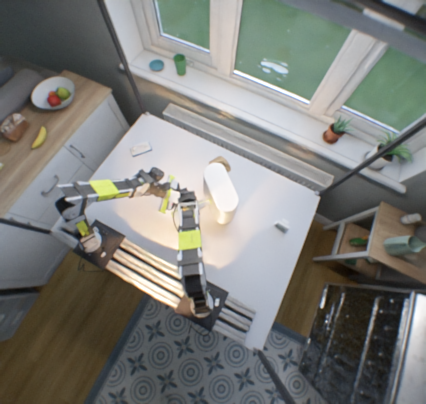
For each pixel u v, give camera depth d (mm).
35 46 1495
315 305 1729
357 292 1332
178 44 1187
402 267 1131
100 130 1440
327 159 1207
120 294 1665
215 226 1069
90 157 1471
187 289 555
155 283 966
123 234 982
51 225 1403
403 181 1073
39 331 1538
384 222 1211
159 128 1237
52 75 1361
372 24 331
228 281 989
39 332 1536
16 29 1393
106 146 1571
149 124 1242
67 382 1447
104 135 1499
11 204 1059
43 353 1493
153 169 827
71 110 1257
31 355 1482
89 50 1283
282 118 1175
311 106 1145
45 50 1488
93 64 1399
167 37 1187
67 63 1524
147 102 1532
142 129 1228
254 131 1289
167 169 1154
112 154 1164
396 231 1198
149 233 1037
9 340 1501
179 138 1223
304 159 1303
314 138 1145
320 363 1336
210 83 1227
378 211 1247
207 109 1305
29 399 1391
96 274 1700
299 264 1830
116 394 1446
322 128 1171
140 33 1196
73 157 1322
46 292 1629
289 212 1118
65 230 1015
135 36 1183
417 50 324
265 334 926
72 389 1435
